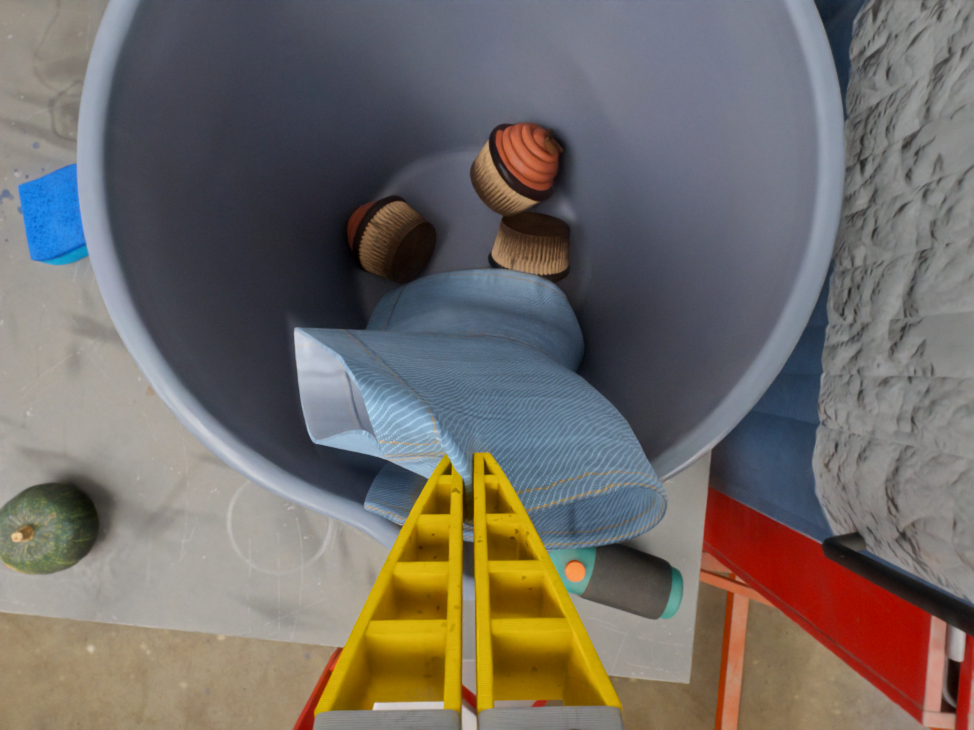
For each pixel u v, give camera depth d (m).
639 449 0.208
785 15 0.240
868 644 0.496
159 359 0.232
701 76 0.300
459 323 0.354
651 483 0.188
